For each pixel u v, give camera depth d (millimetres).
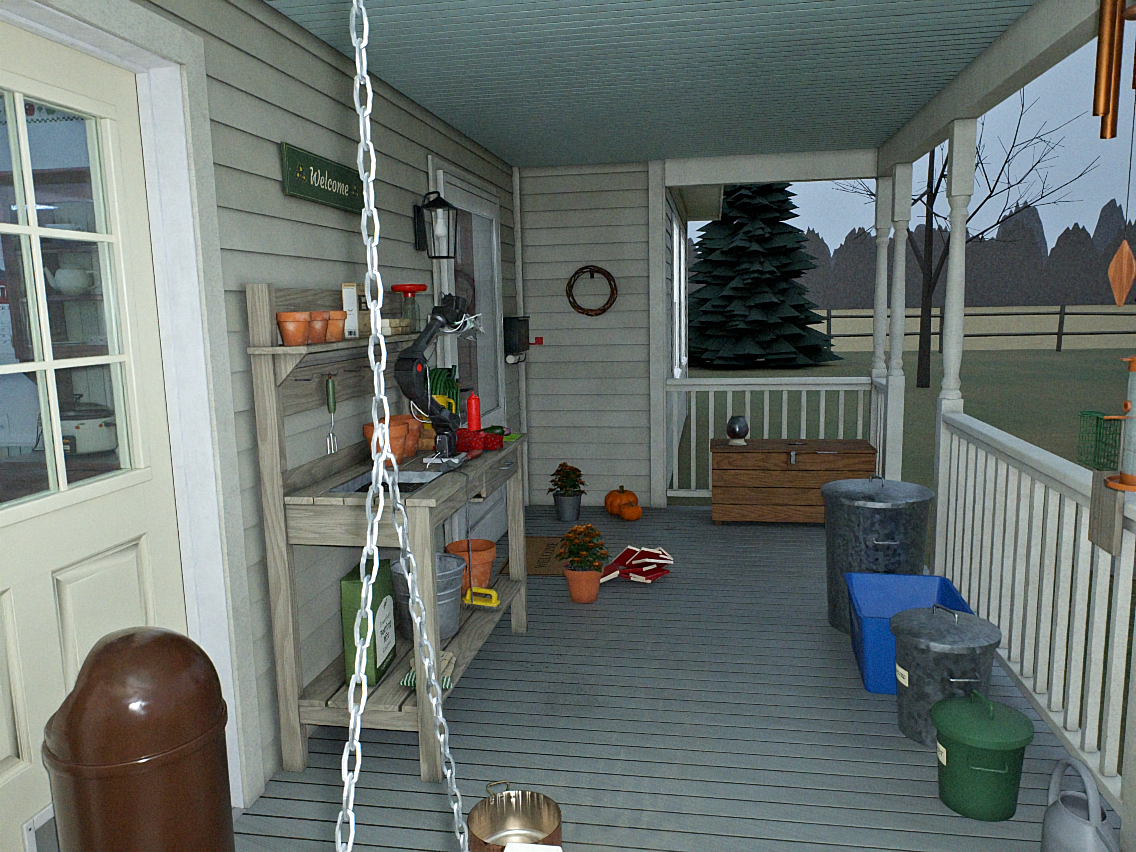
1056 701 2648
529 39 2962
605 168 5641
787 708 2976
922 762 2611
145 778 1586
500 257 5177
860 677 3205
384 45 2992
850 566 3551
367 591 712
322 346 2497
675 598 4102
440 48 3042
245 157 2456
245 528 2457
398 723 2555
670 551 4875
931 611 2816
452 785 947
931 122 3988
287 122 2703
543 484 6048
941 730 2339
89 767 1553
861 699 3033
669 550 4895
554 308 5841
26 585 1820
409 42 2964
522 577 3669
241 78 2432
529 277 5836
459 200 4341
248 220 2481
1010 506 3055
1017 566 2963
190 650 1708
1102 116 1467
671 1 2619
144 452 2178
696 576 4422
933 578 3420
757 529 5298
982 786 2294
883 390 5257
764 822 2330
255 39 2509
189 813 1649
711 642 3564
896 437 5031
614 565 4404
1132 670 2140
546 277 5816
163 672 1626
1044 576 2716
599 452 5944
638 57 3214
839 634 3621
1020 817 2327
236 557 2380
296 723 2610
